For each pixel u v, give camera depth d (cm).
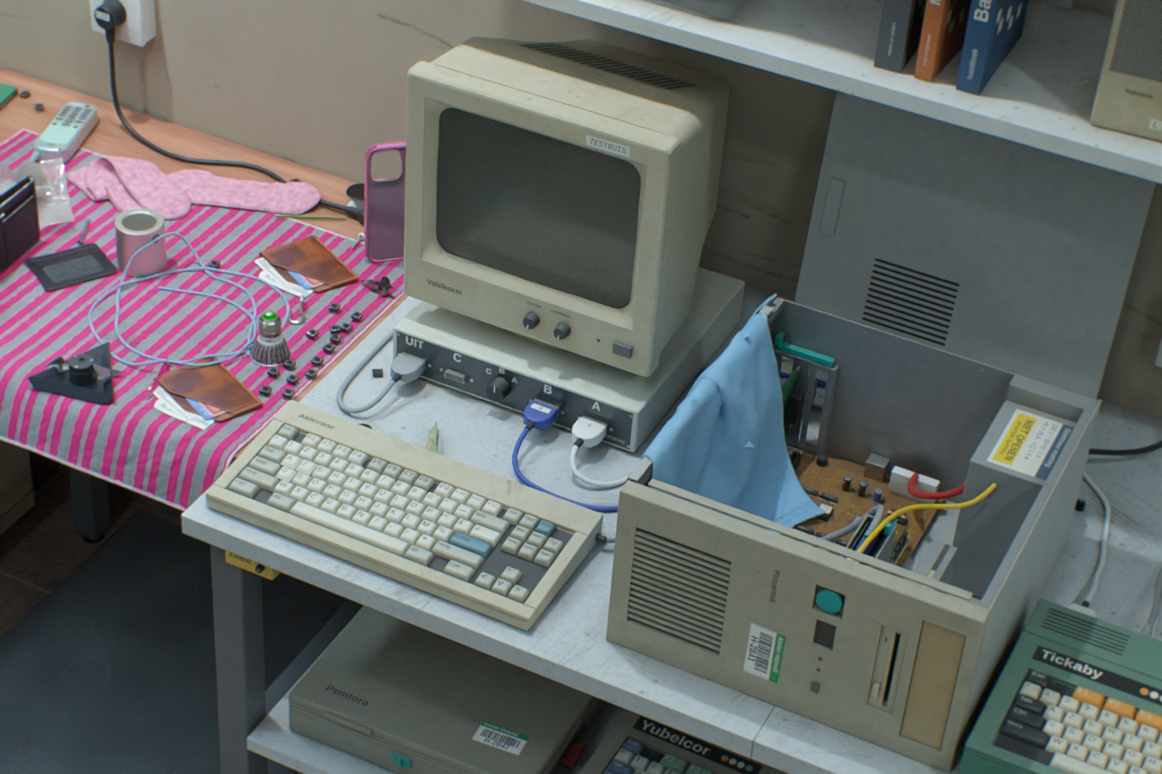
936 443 240.7
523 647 221.5
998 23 218.1
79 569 336.3
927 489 240.6
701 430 224.9
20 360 259.7
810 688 213.6
